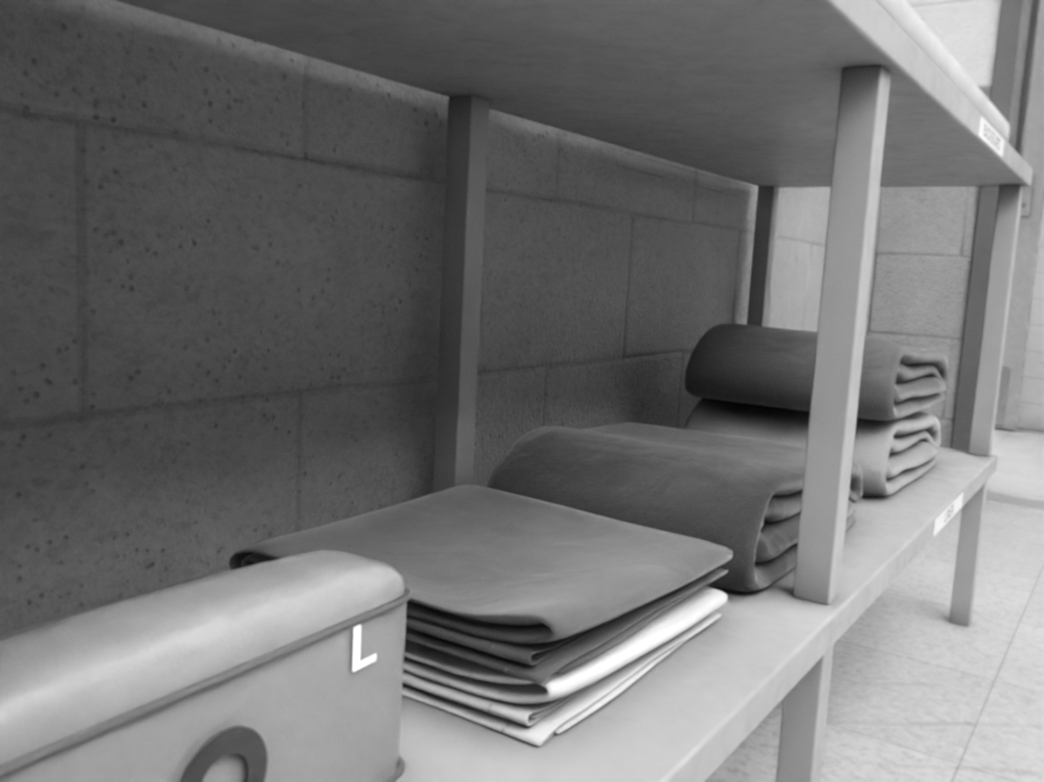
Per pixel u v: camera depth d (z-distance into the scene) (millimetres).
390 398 1004
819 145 1197
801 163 1388
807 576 810
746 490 825
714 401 1362
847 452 794
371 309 964
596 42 720
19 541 684
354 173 922
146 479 766
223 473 830
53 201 676
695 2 602
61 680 310
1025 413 4009
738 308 1811
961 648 1511
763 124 1059
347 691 421
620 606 594
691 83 855
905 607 1691
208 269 792
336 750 420
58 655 321
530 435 981
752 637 722
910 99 875
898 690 1341
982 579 1880
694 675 648
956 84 1041
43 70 659
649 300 1488
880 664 1430
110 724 315
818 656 754
